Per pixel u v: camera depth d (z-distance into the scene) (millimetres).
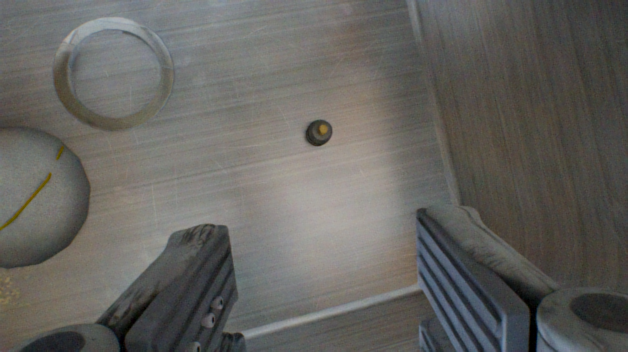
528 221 286
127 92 335
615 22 198
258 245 341
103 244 324
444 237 80
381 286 354
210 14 342
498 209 315
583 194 237
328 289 348
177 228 332
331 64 355
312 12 354
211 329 84
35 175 293
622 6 193
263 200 343
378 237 355
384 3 364
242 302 337
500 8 268
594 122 221
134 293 69
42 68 322
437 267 83
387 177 358
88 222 323
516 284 62
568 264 253
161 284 70
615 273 223
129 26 331
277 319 341
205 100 339
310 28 353
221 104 341
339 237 350
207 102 339
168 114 335
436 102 364
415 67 365
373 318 322
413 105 364
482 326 62
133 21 332
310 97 351
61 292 319
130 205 328
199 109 338
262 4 348
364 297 352
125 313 64
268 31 348
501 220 314
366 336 294
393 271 356
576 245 248
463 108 330
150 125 332
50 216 296
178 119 336
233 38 344
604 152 219
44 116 321
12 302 314
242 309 337
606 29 203
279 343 313
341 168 353
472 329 66
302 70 351
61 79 323
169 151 334
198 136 337
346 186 353
